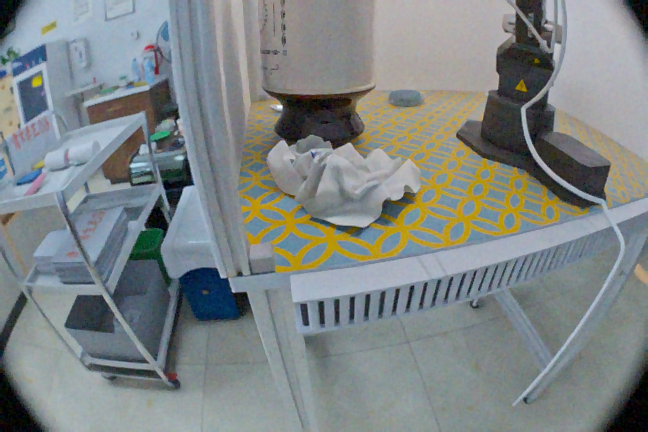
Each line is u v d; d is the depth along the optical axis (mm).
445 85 819
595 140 540
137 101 2119
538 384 801
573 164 318
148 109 2170
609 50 489
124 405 890
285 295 292
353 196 320
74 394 864
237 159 414
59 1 1800
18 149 694
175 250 1071
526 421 788
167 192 1640
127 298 1197
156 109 2257
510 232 291
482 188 367
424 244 286
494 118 449
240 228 236
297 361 354
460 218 317
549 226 301
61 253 706
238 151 433
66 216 560
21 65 1691
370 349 1178
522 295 1320
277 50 383
